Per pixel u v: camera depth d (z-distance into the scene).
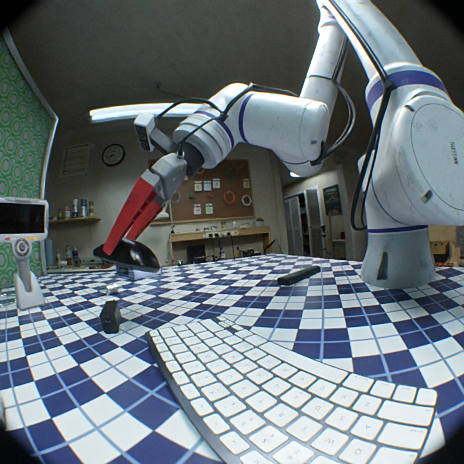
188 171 0.300
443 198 0.105
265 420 0.080
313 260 0.708
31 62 0.383
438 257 0.638
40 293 0.273
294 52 0.999
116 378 0.125
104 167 1.713
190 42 0.877
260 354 0.170
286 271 0.586
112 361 0.153
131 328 0.246
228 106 0.256
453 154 0.090
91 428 0.053
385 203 0.239
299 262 0.708
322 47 0.291
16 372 0.060
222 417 0.085
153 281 0.584
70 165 1.563
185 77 1.266
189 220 1.977
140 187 0.211
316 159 0.284
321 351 0.162
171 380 0.126
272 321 0.260
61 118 1.222
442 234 0.746
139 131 0.258
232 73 1.283
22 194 0.492
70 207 1.567
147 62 0.985
